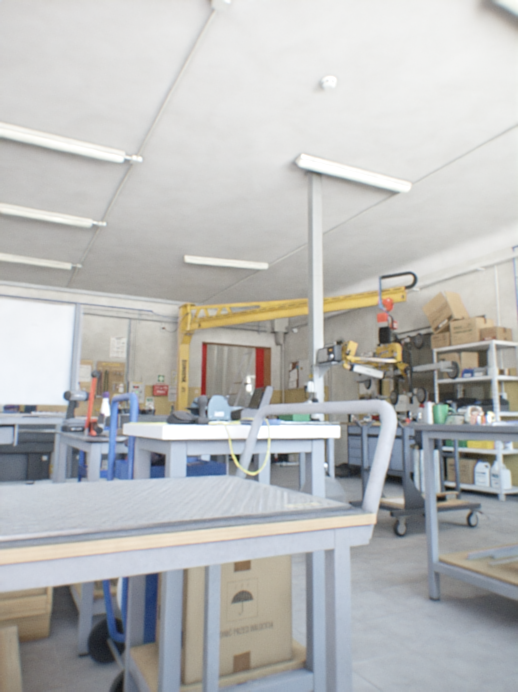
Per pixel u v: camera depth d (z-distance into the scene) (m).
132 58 3.343
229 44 3.211
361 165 4.722
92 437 2.025
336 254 7.263
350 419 7.817
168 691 1.125
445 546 3.562
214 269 8.038
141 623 1.419
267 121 4.037
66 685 1.671
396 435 6.820
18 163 4.736
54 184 5.156
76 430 2.877
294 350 10.722
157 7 2.927
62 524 0.621
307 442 1.377
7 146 4.440
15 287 8.912
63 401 3.206
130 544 0.596
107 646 1.820
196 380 10.239
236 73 3.480
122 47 3.245
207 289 9.281
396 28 3.069
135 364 9.693
